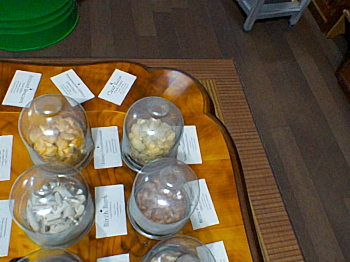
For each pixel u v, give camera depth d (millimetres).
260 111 1616
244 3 1861
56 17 1470
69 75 543
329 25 2056
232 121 1537
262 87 1712
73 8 1580
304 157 1517
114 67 575
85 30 1670
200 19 1915
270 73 1785
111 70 569
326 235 1322
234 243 447
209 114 565
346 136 1646
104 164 469
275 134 1555
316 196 1413
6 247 386
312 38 2047
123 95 543
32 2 1325
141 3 1882
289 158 1495
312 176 1467
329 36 2070
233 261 434
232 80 1686
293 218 1332
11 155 449
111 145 488
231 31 1914
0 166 437
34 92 511
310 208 1375
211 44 1814
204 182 487
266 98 1674
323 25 2072
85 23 1697
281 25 2054
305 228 1319
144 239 425
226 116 1546
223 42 1844
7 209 409
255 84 1713
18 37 1440
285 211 1337
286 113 1646
